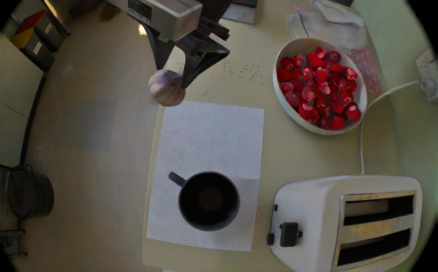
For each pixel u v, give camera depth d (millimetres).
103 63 1355
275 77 413
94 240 1054
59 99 1294
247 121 450
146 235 393
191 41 171
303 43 458
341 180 234
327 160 428
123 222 1089
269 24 522
